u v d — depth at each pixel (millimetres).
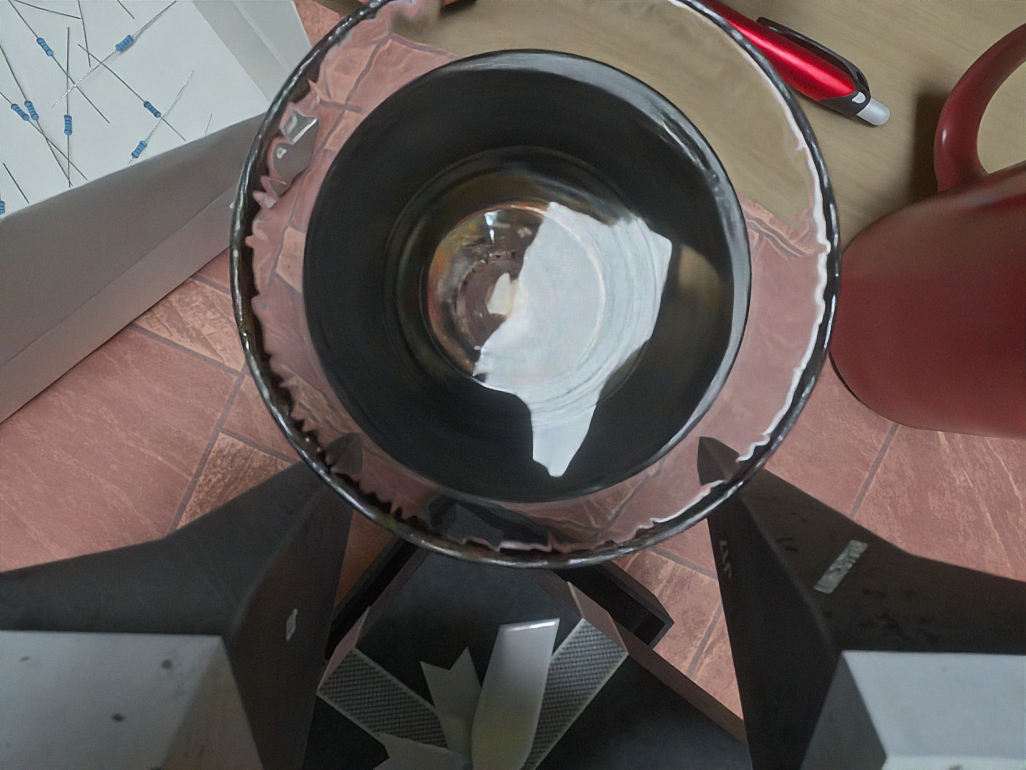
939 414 221
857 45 254
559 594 139
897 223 231
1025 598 82
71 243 141
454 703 133
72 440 249
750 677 101
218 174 166
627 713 135
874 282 227
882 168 257
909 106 256
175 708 67
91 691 69
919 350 207
